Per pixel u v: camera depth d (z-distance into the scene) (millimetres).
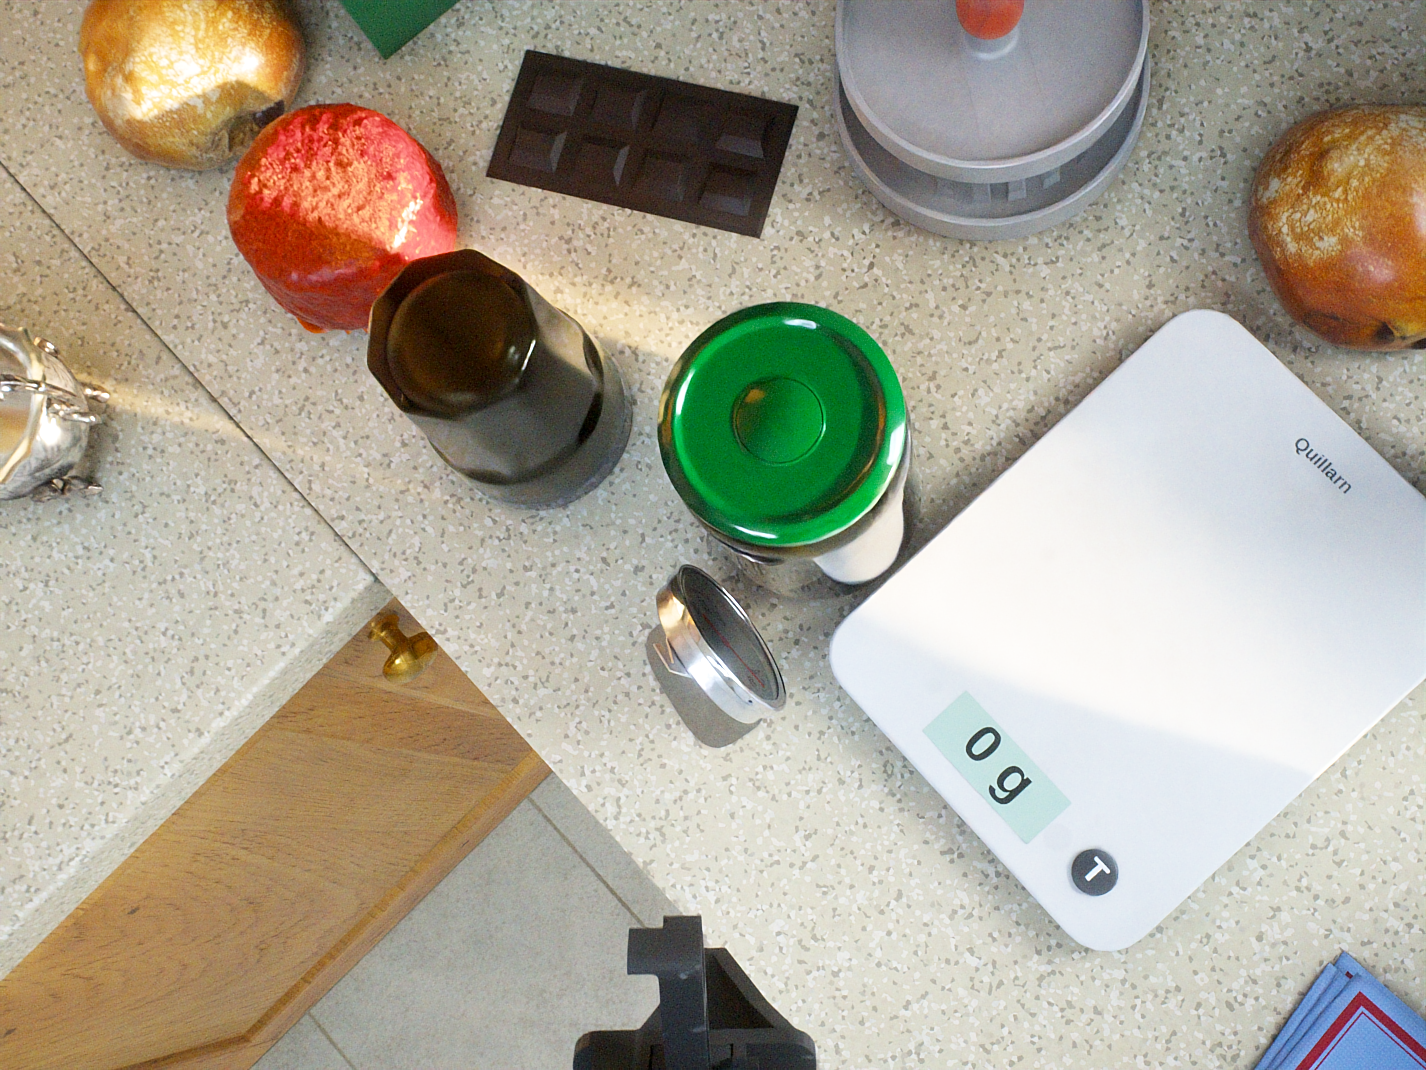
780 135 741
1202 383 677
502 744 1304
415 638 888
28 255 795
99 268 787
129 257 786
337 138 711
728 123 741
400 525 740
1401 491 657
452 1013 1608
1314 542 659
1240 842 643
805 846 687
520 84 765
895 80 677
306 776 1002
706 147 745
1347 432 664
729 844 692
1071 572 672
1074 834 653
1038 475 681
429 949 1623
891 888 678
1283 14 718
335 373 758
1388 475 659
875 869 680
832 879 682
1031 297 713
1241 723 651
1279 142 676
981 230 707
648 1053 412
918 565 682
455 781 1267
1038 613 671
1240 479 668
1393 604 650
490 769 1319
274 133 717
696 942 381
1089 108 662
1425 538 652
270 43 752
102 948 964
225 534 753
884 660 677
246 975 1241
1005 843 657
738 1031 417
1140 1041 653
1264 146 709
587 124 756
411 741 1113
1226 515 666
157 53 733
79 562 762
